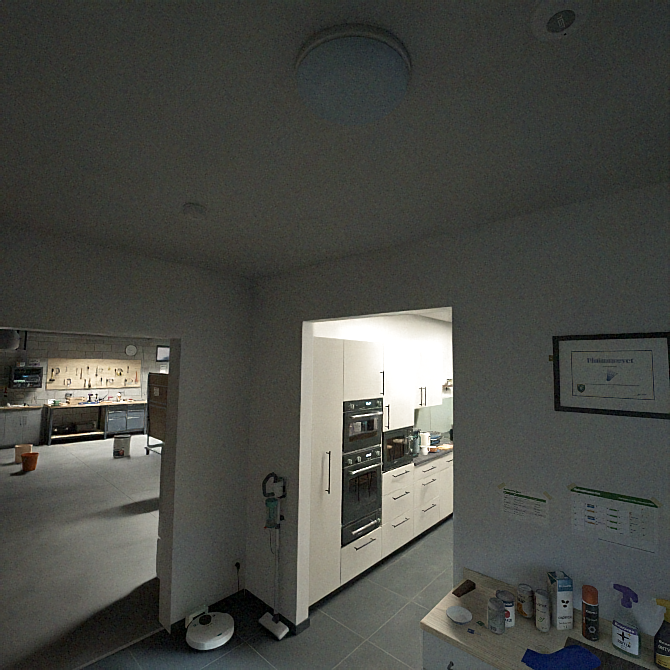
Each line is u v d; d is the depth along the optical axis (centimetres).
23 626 256.5
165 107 105.6
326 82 88.2
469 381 189.9
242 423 311.2
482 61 87.5
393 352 379.2
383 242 222.8
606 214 154.5
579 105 101.3
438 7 74.1
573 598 151.7
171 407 278.3
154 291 261.9
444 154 128.0
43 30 79.3
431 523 422.9
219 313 299.9
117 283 244.0
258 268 288.8
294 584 265.3
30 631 252.0
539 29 74.4
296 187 154.5
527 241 175.6
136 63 89.3
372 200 165.7
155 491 547.5
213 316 295.8
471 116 107.7
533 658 129.4
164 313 266.6
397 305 223.4
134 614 276.1
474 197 160.5
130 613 277.1
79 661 228.4
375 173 142.0
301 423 274.4
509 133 115.2
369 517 337.5
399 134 117.3
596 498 149.4
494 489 177.3
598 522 148.2
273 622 265.9
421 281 213.4
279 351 296.1
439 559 367.9
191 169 140.5
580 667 124.6
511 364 176.6
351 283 249.6
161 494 329.7
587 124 109.3
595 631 137.7
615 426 147.2
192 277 283.9
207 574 280.7
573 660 127.6
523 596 153.0
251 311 323.3
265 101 103.0
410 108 105.0
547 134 115.0
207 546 282.1
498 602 145.9
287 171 141.5
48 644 241.0
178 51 85.9
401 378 388.3
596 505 149.2
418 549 388.2
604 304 152.9
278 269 291.1
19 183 151.3
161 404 738.6
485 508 179.5
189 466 275.0
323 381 300.7
